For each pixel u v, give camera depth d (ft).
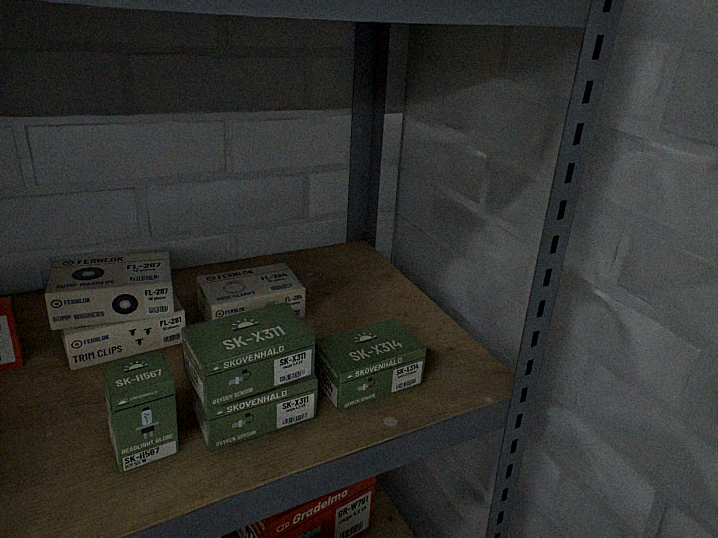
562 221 2.037
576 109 1.859
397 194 3.498
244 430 1.981
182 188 2.873
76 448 1.931
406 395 2.269
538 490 2.775
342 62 3.013
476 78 2.732
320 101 3.038
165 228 2.908
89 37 2.462
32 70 2.418
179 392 2.187
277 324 2.027
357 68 3.040
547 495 2.725
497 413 2.308
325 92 3.031
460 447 3.307
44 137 2.522
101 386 2.189
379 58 3.036
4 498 1.761
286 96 2.942
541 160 2.442
